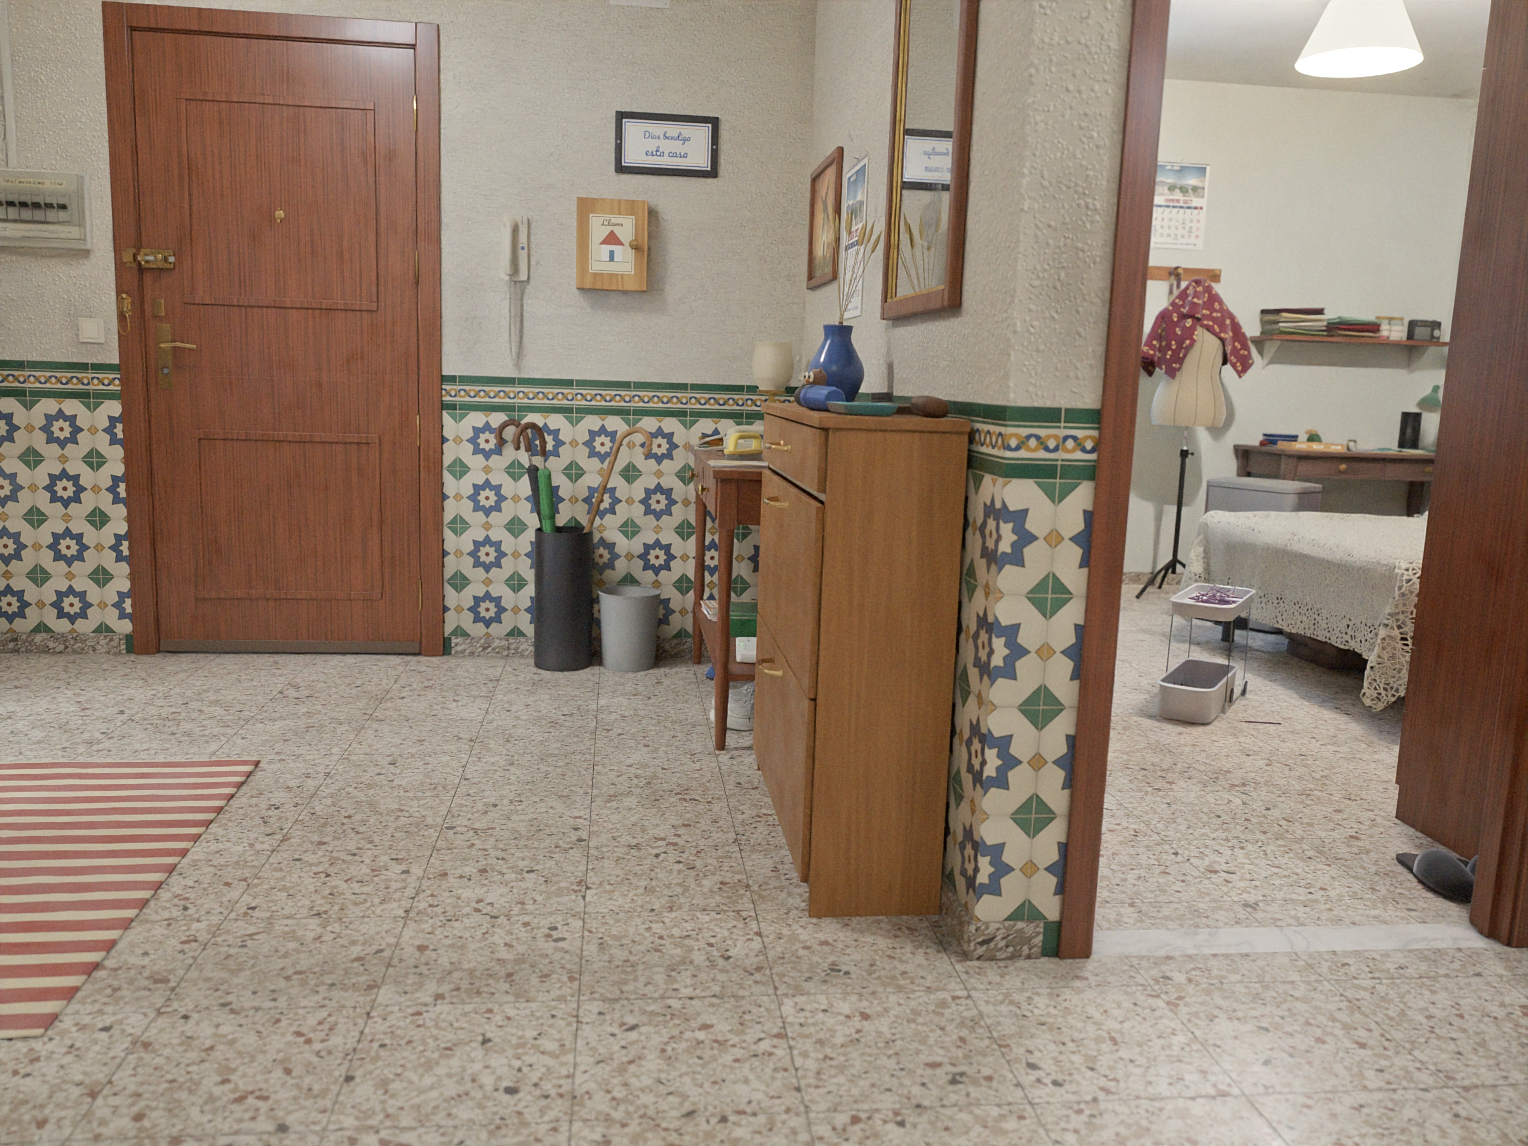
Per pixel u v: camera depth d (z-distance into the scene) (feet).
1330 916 7.988
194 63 12.950
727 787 10.073
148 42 12.866
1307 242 20.592
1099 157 6.538
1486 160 8.971
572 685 13.141
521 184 13.523
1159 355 19.329
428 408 13.749
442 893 7.863
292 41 13.028
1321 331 20.878
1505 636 8.706
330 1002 6.480
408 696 12.480
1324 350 20.940
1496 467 8.821
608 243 13.487
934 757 7.618
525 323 13.772
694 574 14.134
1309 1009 6.770
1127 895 8.206
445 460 13.916
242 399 13.562
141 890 7.675
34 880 7.766
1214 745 11.753
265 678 12.984
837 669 7.450
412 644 14.208
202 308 13.358
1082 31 6.419
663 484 14.252
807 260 13.531
